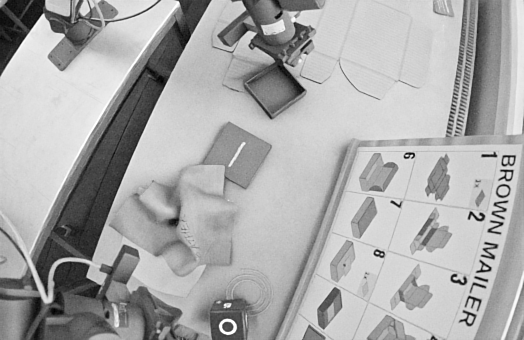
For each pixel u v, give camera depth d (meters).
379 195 0.466
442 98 0.605
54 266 0.306
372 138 0.586
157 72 1.224
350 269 0.451
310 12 0.636
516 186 0.282
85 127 0.584
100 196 1.313
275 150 0.581
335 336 0.411
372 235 0.444
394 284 0.372
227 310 0.467
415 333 0.312
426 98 0.604
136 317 0.317
